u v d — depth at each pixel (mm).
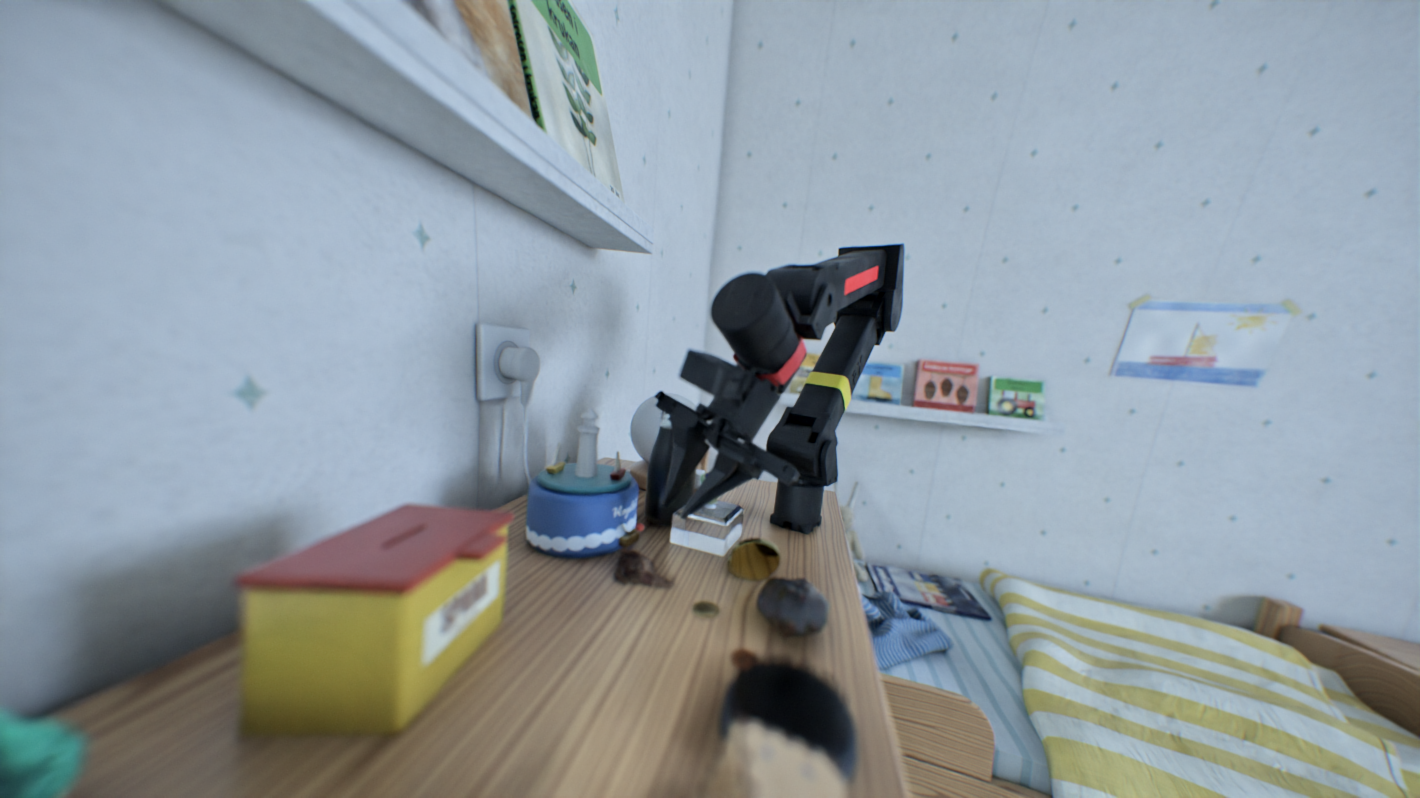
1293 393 1365
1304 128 1287
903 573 1493
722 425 446
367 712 255
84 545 285
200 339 310
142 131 286
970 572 1570
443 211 460
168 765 247
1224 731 945
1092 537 1492
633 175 865
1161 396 1407
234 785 236
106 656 301
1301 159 1295
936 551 1577
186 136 301
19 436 262
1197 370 1383
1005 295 1426
